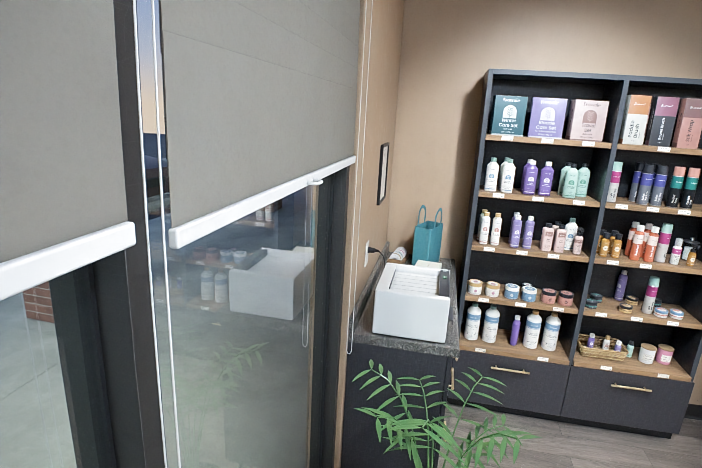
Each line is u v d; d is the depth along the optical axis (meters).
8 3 0.302
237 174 0.689
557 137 2.332
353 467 1.983
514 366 2.602
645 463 2.366
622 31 2.343
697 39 2.274
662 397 2.455
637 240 2.360
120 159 0.432
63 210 0.371
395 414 1.867
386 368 1.823
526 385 2.614
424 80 2.628
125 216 0.448
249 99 0.702
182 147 0.535
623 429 2.612
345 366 1.851
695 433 2.617
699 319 2.388
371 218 2.141
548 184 2.392
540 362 2.561
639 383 2.464
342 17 1.231
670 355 2.498
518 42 2.469
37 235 0.348
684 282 2.570
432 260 2.681
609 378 2.495
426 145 2.717
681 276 2.565
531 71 2.223
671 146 2.283
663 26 2.295
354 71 1.446
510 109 2.356
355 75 1.467
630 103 2.227
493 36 2.489
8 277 0.317
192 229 0.562
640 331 2.694
